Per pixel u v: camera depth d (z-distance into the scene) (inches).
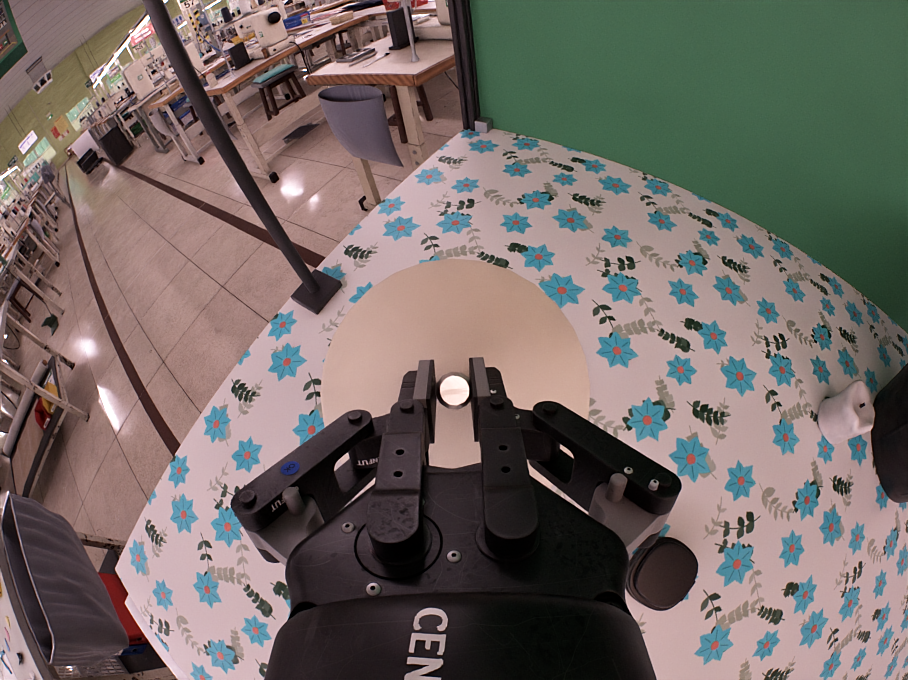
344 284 20.23
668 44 14.10
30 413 44.01
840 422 10.90
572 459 4.90
